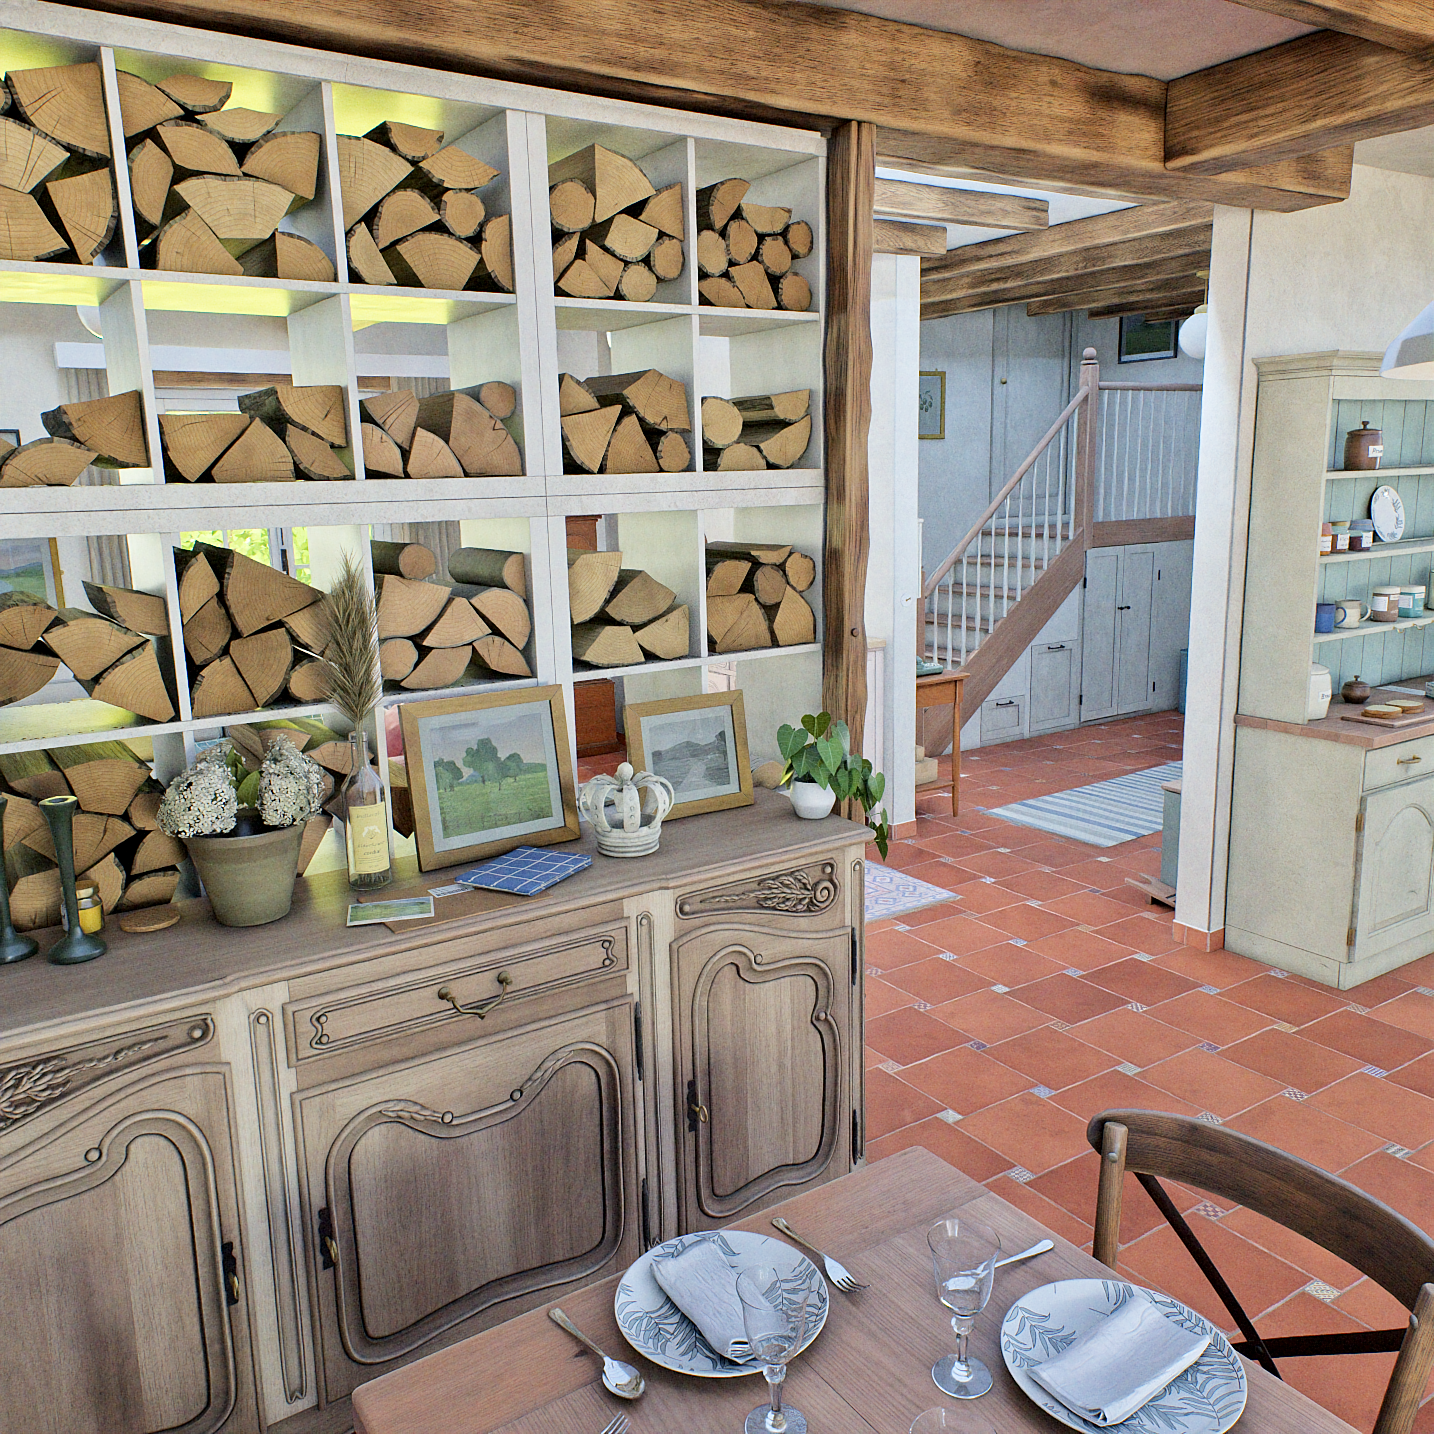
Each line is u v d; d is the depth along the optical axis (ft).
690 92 8.310
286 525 7.547
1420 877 14.293
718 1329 4.879
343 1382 7.020
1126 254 18.388
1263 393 13.741
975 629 26.433
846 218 9.167
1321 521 13.424
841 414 9.465
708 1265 5.268
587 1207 7.804
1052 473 30.493
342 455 7.918
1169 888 16.708
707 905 8.029
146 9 6.660
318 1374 6.940
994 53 9.639
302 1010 6.558
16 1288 6.008
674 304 8.813
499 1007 7.214
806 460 9.889
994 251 18.126
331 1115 6.734
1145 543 28.479
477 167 7.919
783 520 10.249
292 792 6.973
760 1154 8.551
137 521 7.090
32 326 20.146
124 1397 6.376
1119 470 30.472
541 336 8.281
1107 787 22.515
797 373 9.844
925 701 20.145
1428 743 14.079
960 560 28.746
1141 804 21.365
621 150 8.993
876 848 19.319
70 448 6.892
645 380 8.823
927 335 27.659
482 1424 4.545
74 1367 6.216
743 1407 4.591
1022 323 29.156
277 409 7.604
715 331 10.095
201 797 6.752
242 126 7.177
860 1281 5.270
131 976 6.385
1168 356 28.854
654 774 8.897
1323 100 9.650
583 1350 4.902
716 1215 8.356
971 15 9.101
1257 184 11.660
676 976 7.891
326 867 8.361
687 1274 5.205
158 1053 6.236
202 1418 6.617
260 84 7.348
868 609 19.472
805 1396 4.637
